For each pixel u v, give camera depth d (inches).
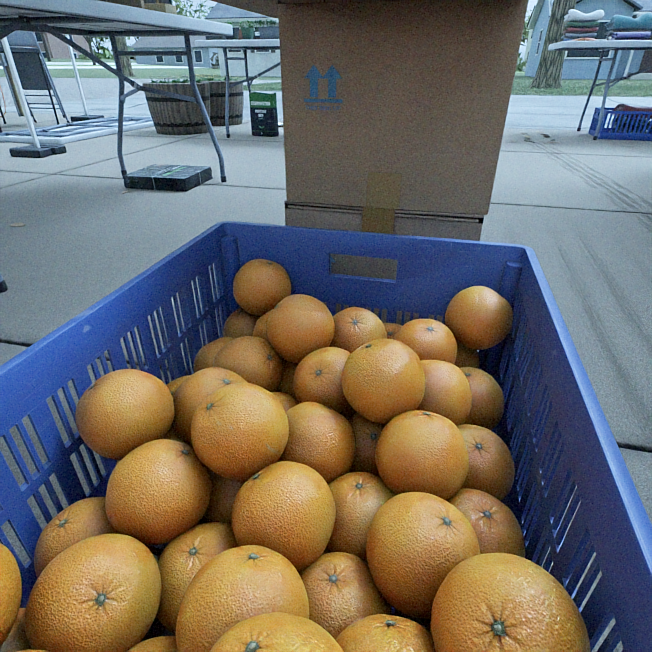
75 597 9.81
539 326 15.89
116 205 80.75
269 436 12.92
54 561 10.56
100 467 28.14
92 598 9.91
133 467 12.40
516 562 8.96
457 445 13.49
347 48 22.07
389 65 22.01
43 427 13.45
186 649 9.13
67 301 47.90
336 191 25.84
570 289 50.72
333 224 26.95
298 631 7.57
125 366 16.88
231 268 23.93
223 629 8.95
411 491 13.27
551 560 11.93
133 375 14.30
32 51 170.01
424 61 21.58
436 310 22.88
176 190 89.92
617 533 8.43
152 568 11.14
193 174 91.80
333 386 16.47
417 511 11.19
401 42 21.41
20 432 12.72
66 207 79.55
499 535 12.57
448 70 21.53
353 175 25.12
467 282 21.72
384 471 13.75
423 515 11.09
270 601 9.39
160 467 12.42
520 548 12.76
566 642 7.79
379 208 25.68
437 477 13.01
